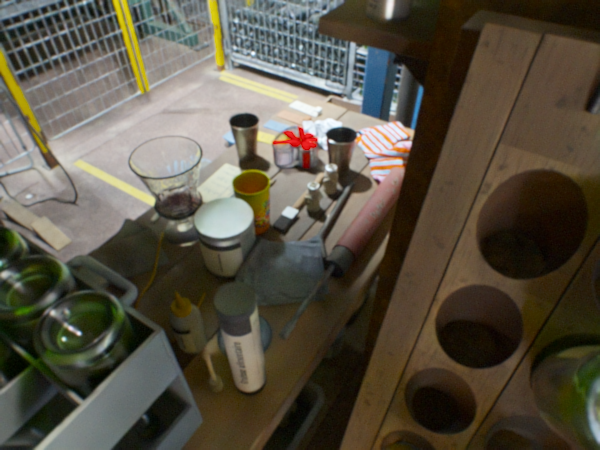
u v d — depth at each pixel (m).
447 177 0.414
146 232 0.933
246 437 0.656
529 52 0.339
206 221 0.808
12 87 2.216
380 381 0.574
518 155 0.373
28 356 0.478
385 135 1.194
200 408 0.687
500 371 0.469
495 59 0.353
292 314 0.811
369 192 1.060
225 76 3.441
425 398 1.017
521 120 0.361
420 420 1.098
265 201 0.897
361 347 1.514
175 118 2.995
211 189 1.065
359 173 1.118
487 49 0.353
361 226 0.901
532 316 0.425
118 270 0.830
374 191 1.062
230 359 0.631
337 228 0.972
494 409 0.494
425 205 0.438
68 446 0.421
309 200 0.982
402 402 0.568
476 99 0.373
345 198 1.028
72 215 2.305
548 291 0.406
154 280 0.867
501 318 0.466
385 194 0.974
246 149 1.113
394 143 1.178
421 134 0.601
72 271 0.538
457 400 0.563
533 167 0.370
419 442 0.615
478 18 0.419
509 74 0.352
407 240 0.735
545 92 0.344
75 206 2.355
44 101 3.158
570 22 0.424
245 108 3.092
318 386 1.290
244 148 1.110
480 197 0.405
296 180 1.093
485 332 0.763
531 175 0.378
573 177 0.357
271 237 0.952
